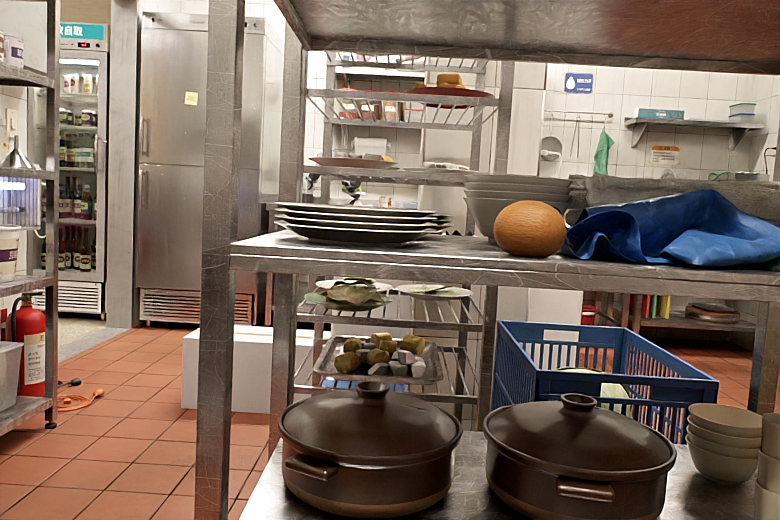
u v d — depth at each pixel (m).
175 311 4.040
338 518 0.824
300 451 0.825
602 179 0.955
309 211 0.744
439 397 1.375
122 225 3.984
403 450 0.815
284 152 1.098
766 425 0.789
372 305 1.402
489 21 0.934
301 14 0.953
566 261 0.705
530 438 0.854
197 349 2.615
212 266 0.697
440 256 0.690
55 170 2.259
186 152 3.931
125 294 4.024
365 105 4.434
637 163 4.626
